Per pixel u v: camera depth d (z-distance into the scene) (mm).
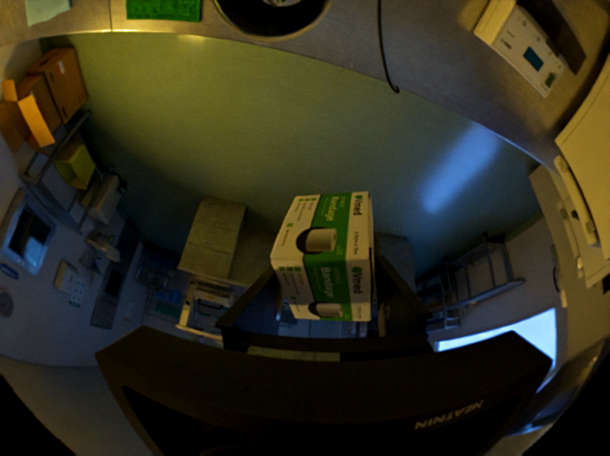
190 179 2275
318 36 393
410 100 1370
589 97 269
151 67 1344
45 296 1327
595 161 260
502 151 1525
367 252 89
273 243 2850
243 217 2466
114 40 1161
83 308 2042
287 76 1361
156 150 1994
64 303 1652
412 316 57
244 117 1630
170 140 1875
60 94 1167
